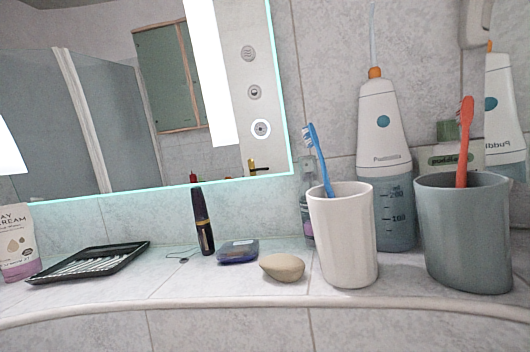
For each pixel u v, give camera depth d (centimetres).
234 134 41.7
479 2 34.3
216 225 49.9
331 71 40.9
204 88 41.3
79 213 55.6
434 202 27.9
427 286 30.1
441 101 38.8
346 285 31.0
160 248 52.2
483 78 37.4
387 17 38.2
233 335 33.7
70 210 55.9
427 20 37.4
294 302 31.1
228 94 40.7
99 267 46.6
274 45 38.4
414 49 38.3
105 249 53.0
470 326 27.7
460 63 37.7
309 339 31.7
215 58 40.1
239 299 32.8
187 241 51.8
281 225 47.3
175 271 42.5
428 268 31.2
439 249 29.0
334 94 41.4
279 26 41.2
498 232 27.0
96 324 37.7
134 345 37.1
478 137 38.8
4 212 50.2
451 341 28.3
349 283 30.8
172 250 50.3
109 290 40.4
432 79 38.5
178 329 35.3
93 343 38.3
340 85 41.0
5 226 50.5
